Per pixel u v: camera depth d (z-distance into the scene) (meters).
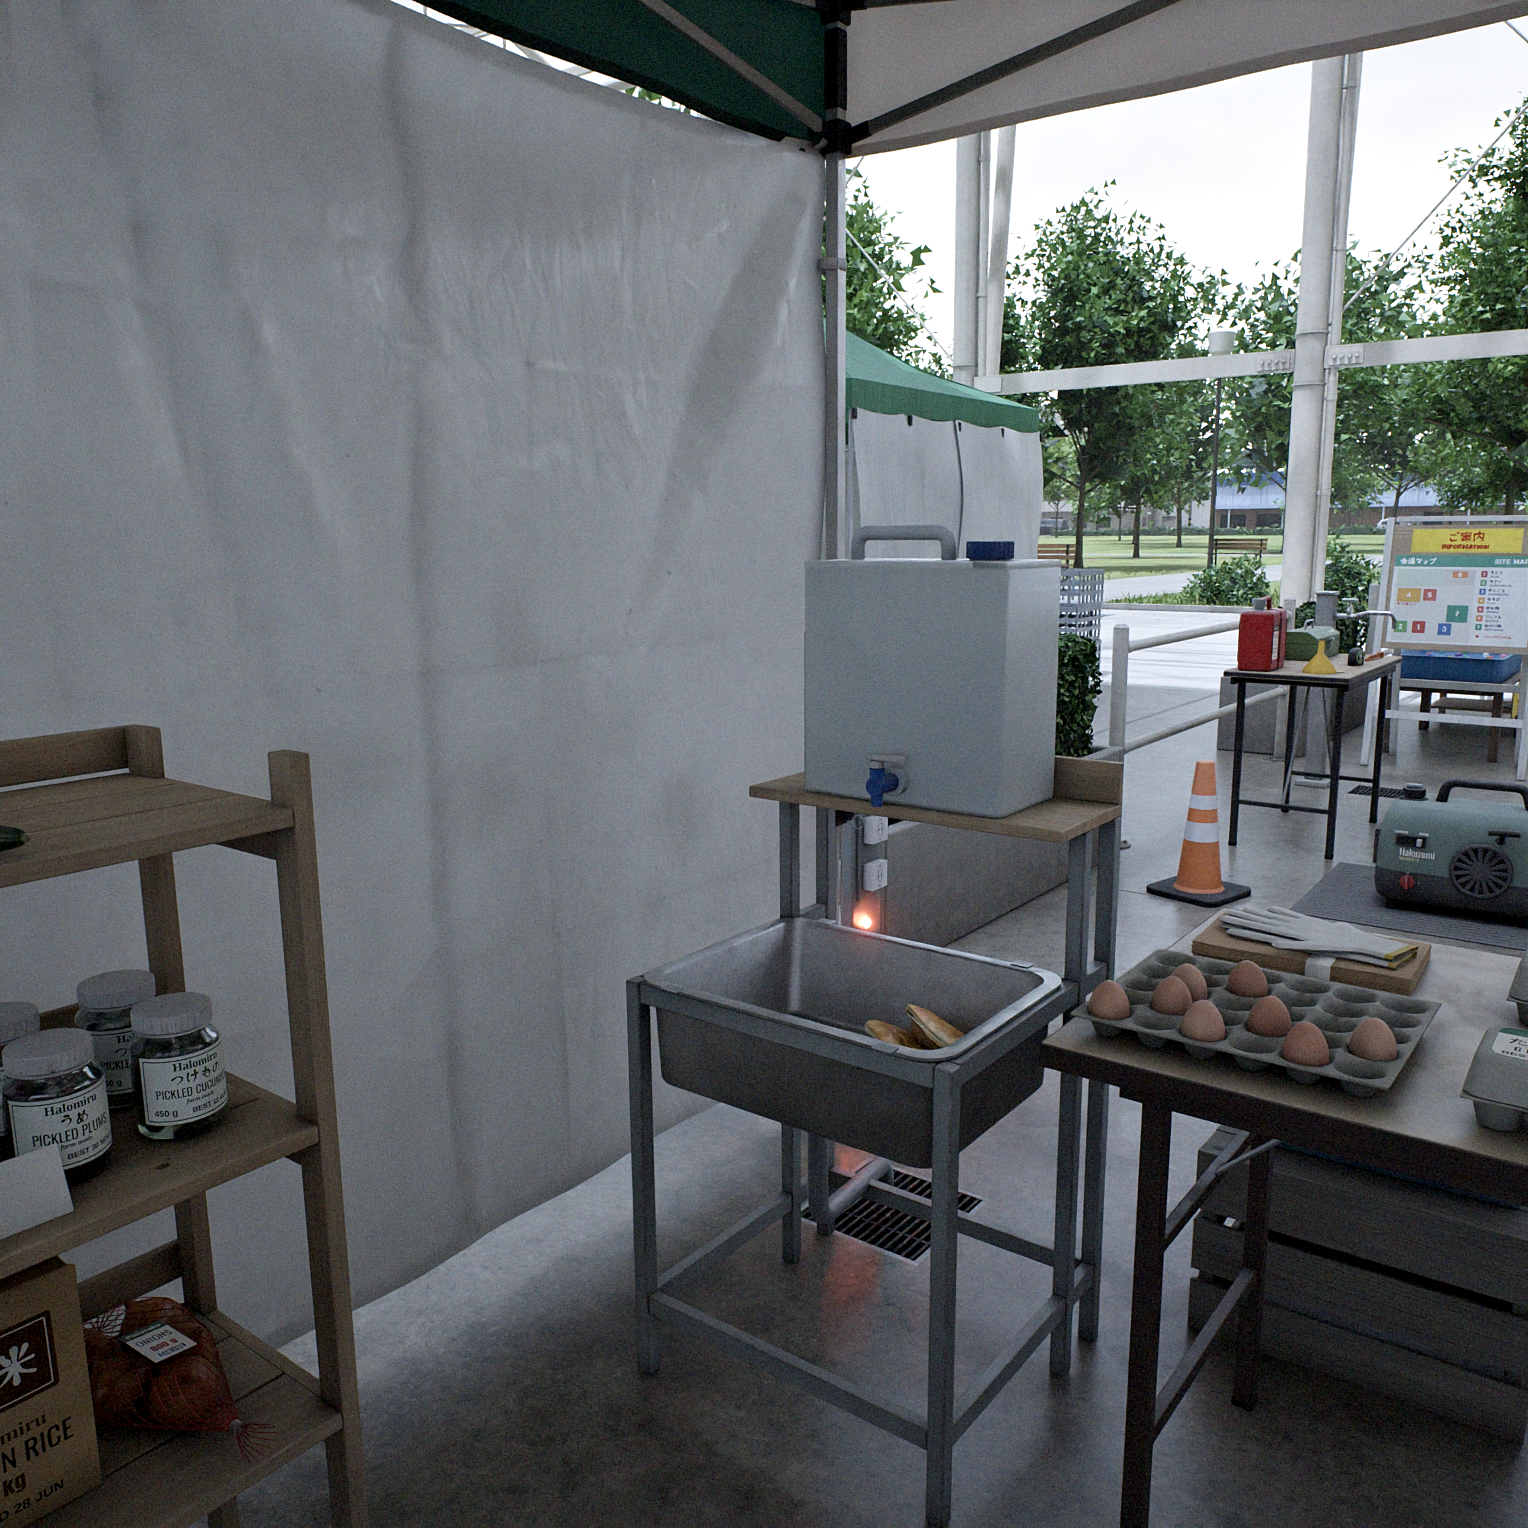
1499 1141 1.098
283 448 1.605
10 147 1.325
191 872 1.593
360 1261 1.844
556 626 2.055
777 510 2.480
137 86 1.430
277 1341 1.756
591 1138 2.213
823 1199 1.956
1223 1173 1.549
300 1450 1.257
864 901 2.923
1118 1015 1.318
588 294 2.022
